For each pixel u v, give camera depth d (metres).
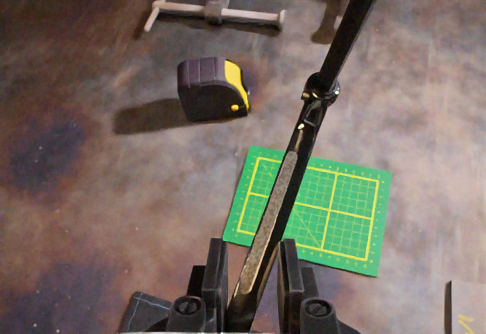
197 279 0.169
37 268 0.515
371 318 0.448
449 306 0.444
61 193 0.559
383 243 0.483
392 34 0.622
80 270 0.508
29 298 0.498
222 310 0.158
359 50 0.615
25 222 0.546
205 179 0.546
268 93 0.597
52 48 0.687
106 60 0.660
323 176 0.527
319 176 0.527
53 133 0.606
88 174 0.568
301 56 0.621
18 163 0.589
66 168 0.576
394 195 0.508
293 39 0.638
